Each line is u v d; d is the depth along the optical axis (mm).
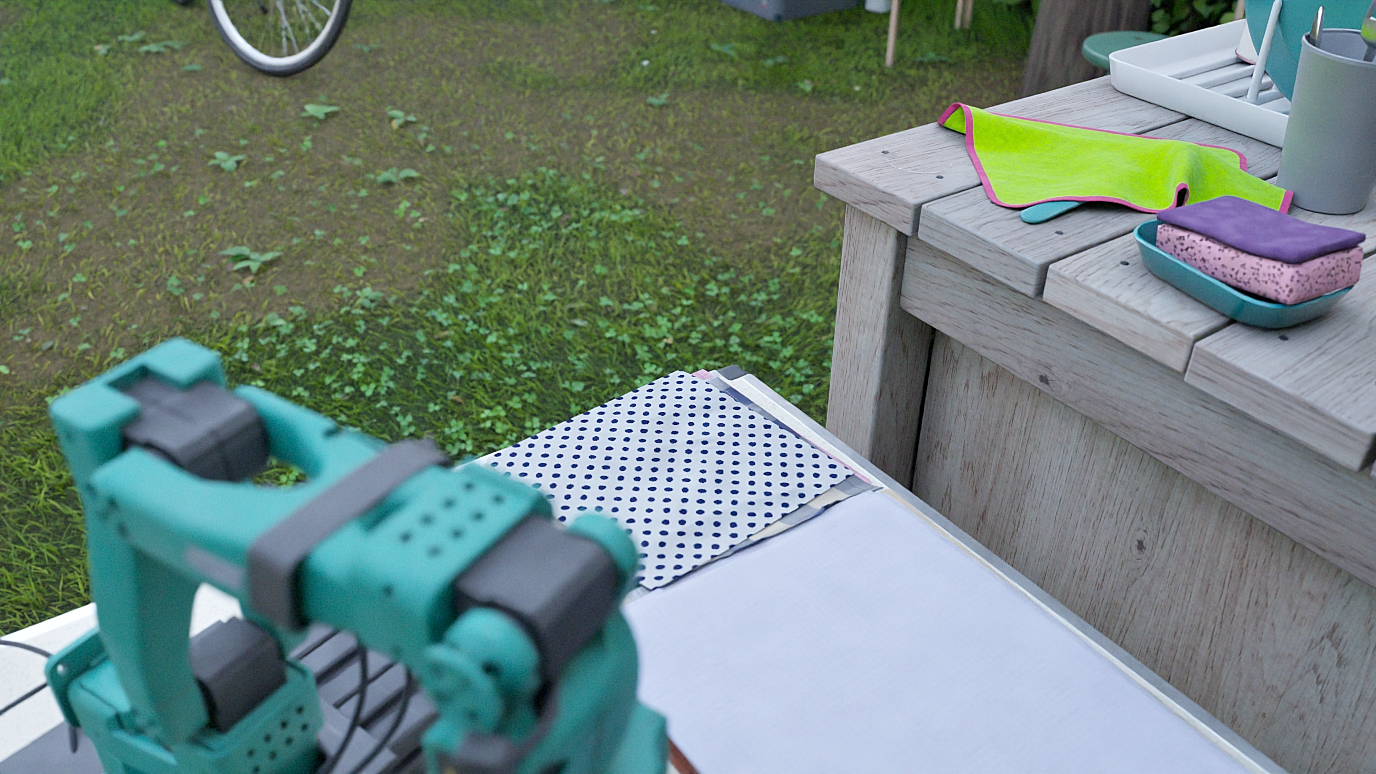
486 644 266
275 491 318
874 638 641
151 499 315
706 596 666
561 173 2981
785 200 2868
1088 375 777
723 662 625
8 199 2852
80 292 2445
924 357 976
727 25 4128
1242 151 914
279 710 430
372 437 2009
